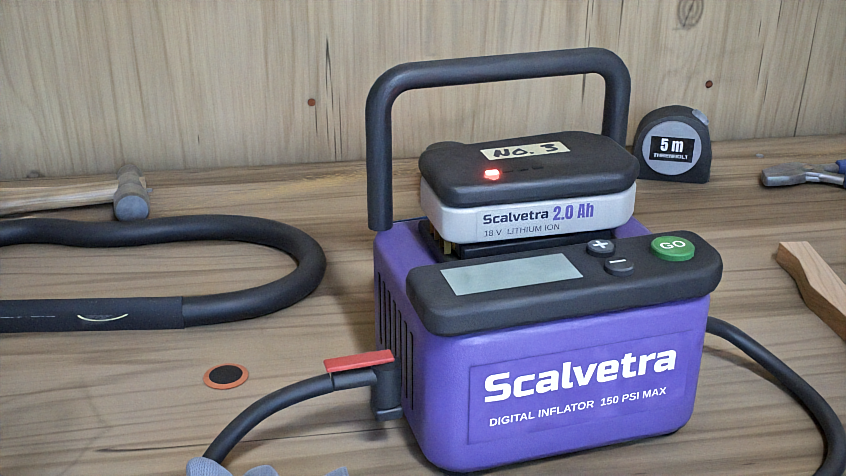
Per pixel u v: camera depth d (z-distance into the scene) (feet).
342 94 3.122
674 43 3.211
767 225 2.769
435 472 1.823
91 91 3.000
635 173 1.821
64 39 2.920
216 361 2.152
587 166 1.812
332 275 2.504
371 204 1.967
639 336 1.747
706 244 1.806
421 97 3.165
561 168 1.803
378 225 1.982
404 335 1.811
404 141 3.224
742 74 3.296
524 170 1.793
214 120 3.098
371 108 1.875
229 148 3.146
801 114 3.396
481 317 1.618
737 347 2.090
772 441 1.906
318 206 2.880
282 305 2.321
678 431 1.933
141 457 1.860
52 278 2.488
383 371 1.751
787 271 2.518
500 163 1.824
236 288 2.443
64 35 2.915
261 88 3.074
